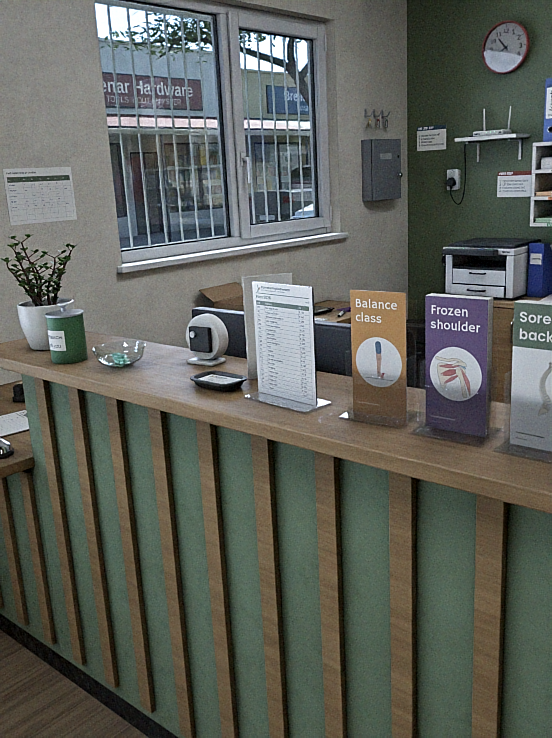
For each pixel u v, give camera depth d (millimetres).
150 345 1861
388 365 1195
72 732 2059
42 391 1941
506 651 1172
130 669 1997
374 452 1092
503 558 1124
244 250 3736
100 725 2080
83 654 2150
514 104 4270
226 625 1635
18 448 2166
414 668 1300
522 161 4314
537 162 3941
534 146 3906
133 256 3353
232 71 3626
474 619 1180
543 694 1144
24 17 2753
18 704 2181
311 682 1507
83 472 1895
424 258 4892
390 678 1355
